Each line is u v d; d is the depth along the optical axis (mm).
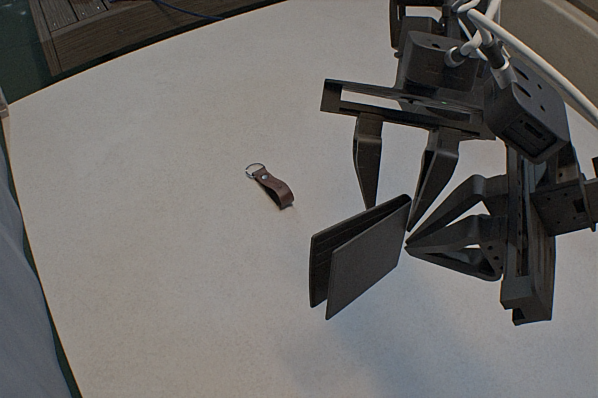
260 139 807
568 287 629
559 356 563
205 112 850
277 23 1040
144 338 584
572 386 534
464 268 347
